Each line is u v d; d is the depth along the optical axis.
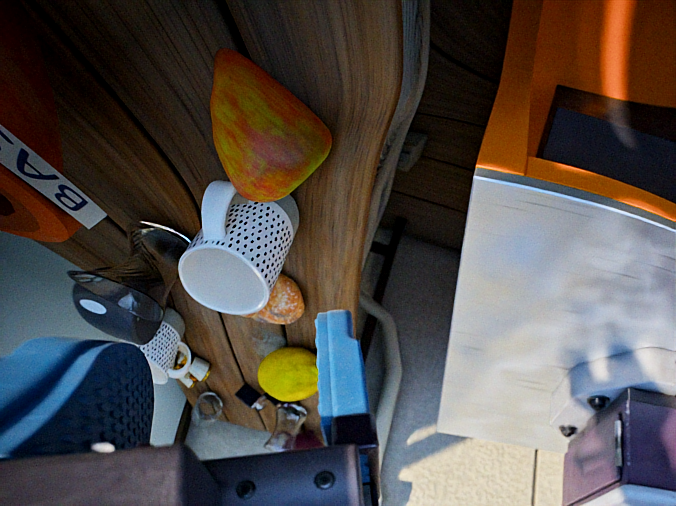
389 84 0.207
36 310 0.447
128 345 0.118
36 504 0.060
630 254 0.339
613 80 0.562
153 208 0.319
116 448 0.108
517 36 0.426
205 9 0.212
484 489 1.073
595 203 0.299
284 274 0.409
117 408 0.110
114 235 0.361
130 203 0.322
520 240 0.344
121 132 0.274
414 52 0.441
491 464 1.103
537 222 0.324
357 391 0.115
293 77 0.214
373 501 0.123
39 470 0.062
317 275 0.406
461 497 1.047
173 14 0.219
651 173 0.622
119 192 0.316
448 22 0.689
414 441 1.060
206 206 0.227
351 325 0.131
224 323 0.510
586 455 0.516
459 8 0.678
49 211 0.208
